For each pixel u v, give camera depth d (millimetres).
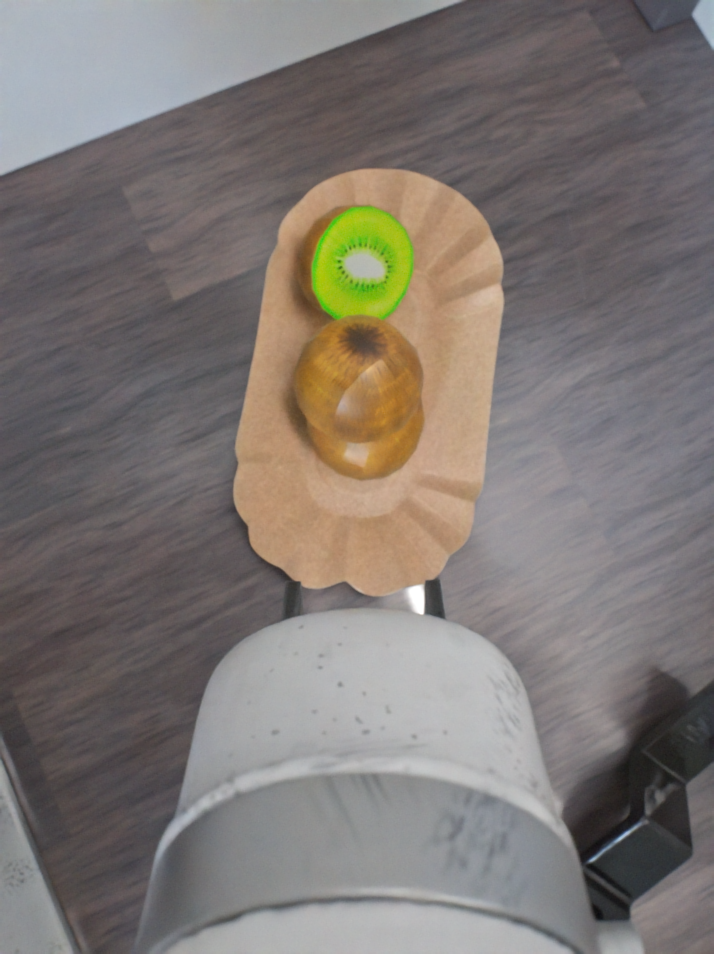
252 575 361
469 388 367
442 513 359
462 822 113
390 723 142
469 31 424
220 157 401
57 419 370
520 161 410
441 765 121
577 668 361
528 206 405
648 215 408
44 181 393
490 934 100
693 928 342
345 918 99
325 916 99
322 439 351
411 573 347
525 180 408
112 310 381
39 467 365
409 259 368
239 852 112
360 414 314
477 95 416
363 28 413
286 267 373
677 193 412
